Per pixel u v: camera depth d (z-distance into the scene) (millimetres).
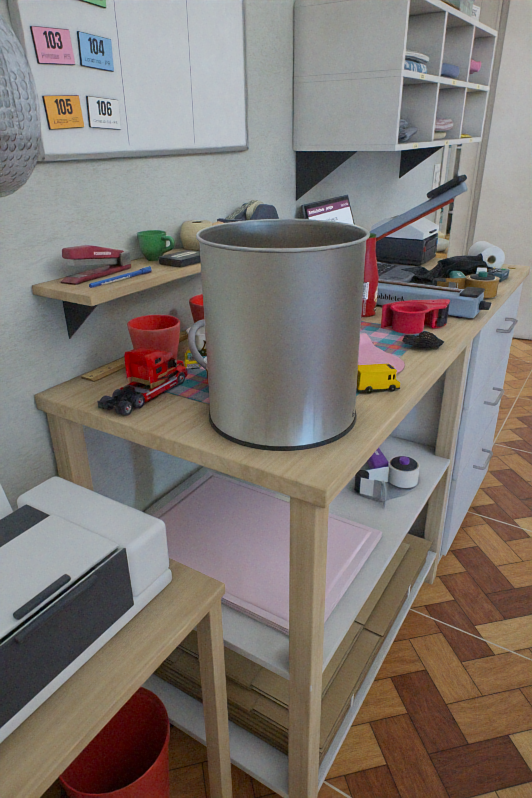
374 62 1455
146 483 1419
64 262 1067
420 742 1357
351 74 1494
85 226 1091
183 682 1320
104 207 1120
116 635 828
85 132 1032
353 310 827
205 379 1119
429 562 1721
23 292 1008
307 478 797
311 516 818
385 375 1042
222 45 1292
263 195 1583
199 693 1298
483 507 2182
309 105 1582
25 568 768
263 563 1210
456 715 1417
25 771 658
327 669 1303
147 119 1150
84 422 1014
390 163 2314
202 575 936
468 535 2033
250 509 1383
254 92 1448
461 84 1859
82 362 1157
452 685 1492
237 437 887
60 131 989
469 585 1812
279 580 1164
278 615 1080
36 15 912
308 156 1658
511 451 2556
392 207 2441
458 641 1617
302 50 1538
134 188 1175
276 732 1199
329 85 1534
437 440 1611
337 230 927
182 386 1090
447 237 4687
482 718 1410
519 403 2999
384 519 1368
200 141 1297
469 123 2213
